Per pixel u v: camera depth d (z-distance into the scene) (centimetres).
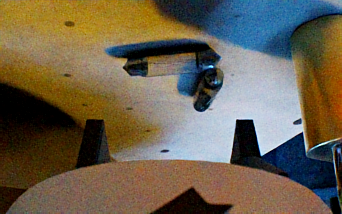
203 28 12.3
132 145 24.0
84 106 18.0
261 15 11.6
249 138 9.0
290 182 6.8
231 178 6.3
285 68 14.9
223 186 6.1
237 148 9.3
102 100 17.4
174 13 11.5
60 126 18.8
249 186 6.2
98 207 5.7
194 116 19.5
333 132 10.2
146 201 5.7
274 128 21.6
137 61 13.3
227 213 5.6
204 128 21.2
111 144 23.7
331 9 11.2
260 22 11.9
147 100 17.5
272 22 11.9
